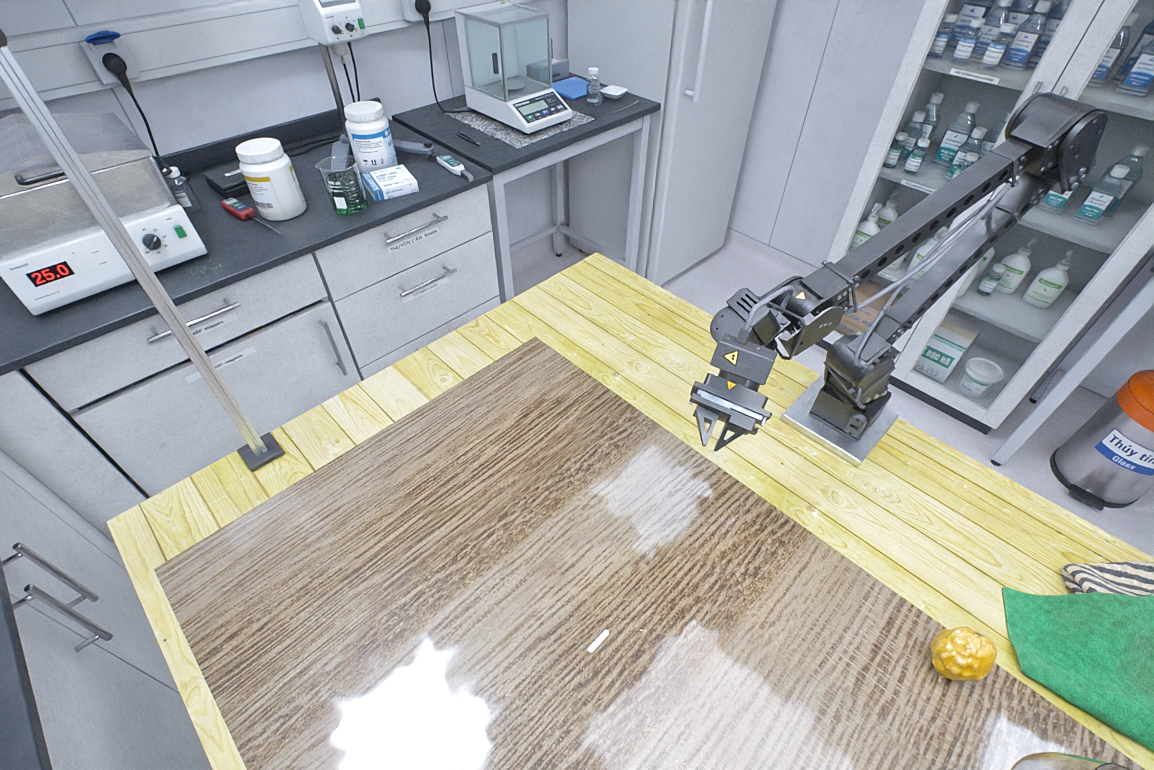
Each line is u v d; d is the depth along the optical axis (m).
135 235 1.222
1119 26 1.329
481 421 1.051
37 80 1.319
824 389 1.003
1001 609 0.804
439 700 0.718
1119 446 1.760
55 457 1.232
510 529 0.891
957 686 0.731
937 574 0.841
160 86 1.524
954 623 0.789
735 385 0.724
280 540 0.876
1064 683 0.716
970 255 0.823
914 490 0.946
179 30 1.450
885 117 1.782
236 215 1.466
